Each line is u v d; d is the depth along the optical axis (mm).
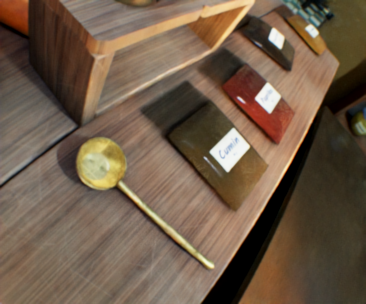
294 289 738
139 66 269
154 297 203
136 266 207
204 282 225
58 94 221
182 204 245
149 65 275
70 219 199
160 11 175
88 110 210
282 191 1250
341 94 1340
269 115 319
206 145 259
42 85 229
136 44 279
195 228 242
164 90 286
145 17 166
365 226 1015
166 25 179
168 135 257
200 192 258
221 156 259
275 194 1223
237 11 275
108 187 206
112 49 156
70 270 185
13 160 195
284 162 325
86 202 210
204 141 260
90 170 216
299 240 815
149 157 249
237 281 978
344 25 1107
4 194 183
